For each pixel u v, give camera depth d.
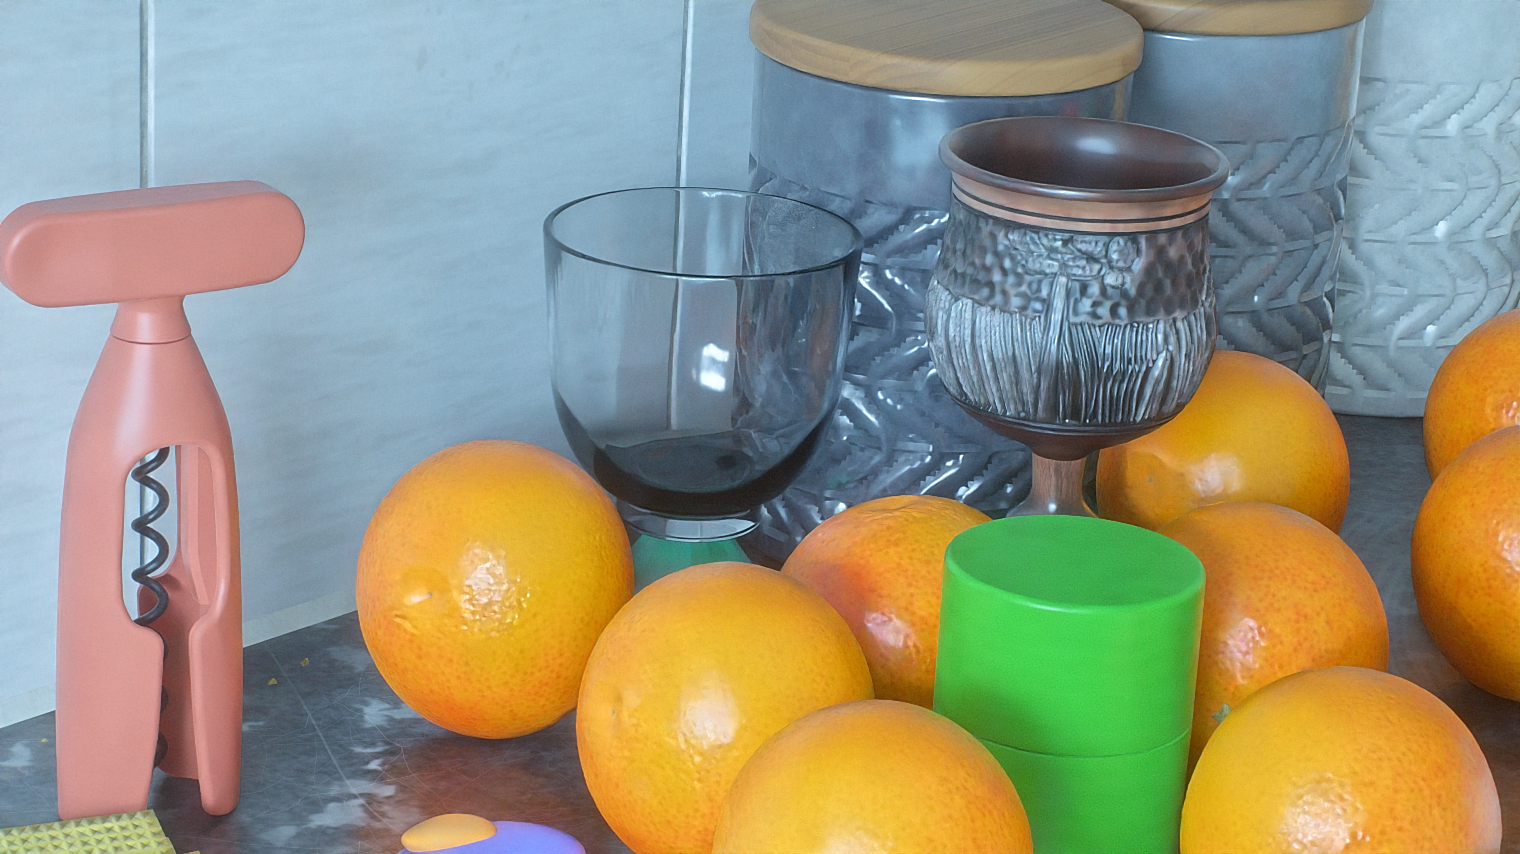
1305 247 1.230
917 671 0.983
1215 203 1.211
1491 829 0.893
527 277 1.141
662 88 1.165
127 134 1.012
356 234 1.084
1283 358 1.238
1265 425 1.107
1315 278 1.238
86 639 0.951
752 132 1.156
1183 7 1.187
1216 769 0.896
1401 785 0.877
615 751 0.932
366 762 1.016
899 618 0.983
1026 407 1.034
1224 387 1.114
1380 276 1.315
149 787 0.963
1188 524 1.004
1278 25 1.192
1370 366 1.323
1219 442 1.105
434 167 1.100
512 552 0.997
